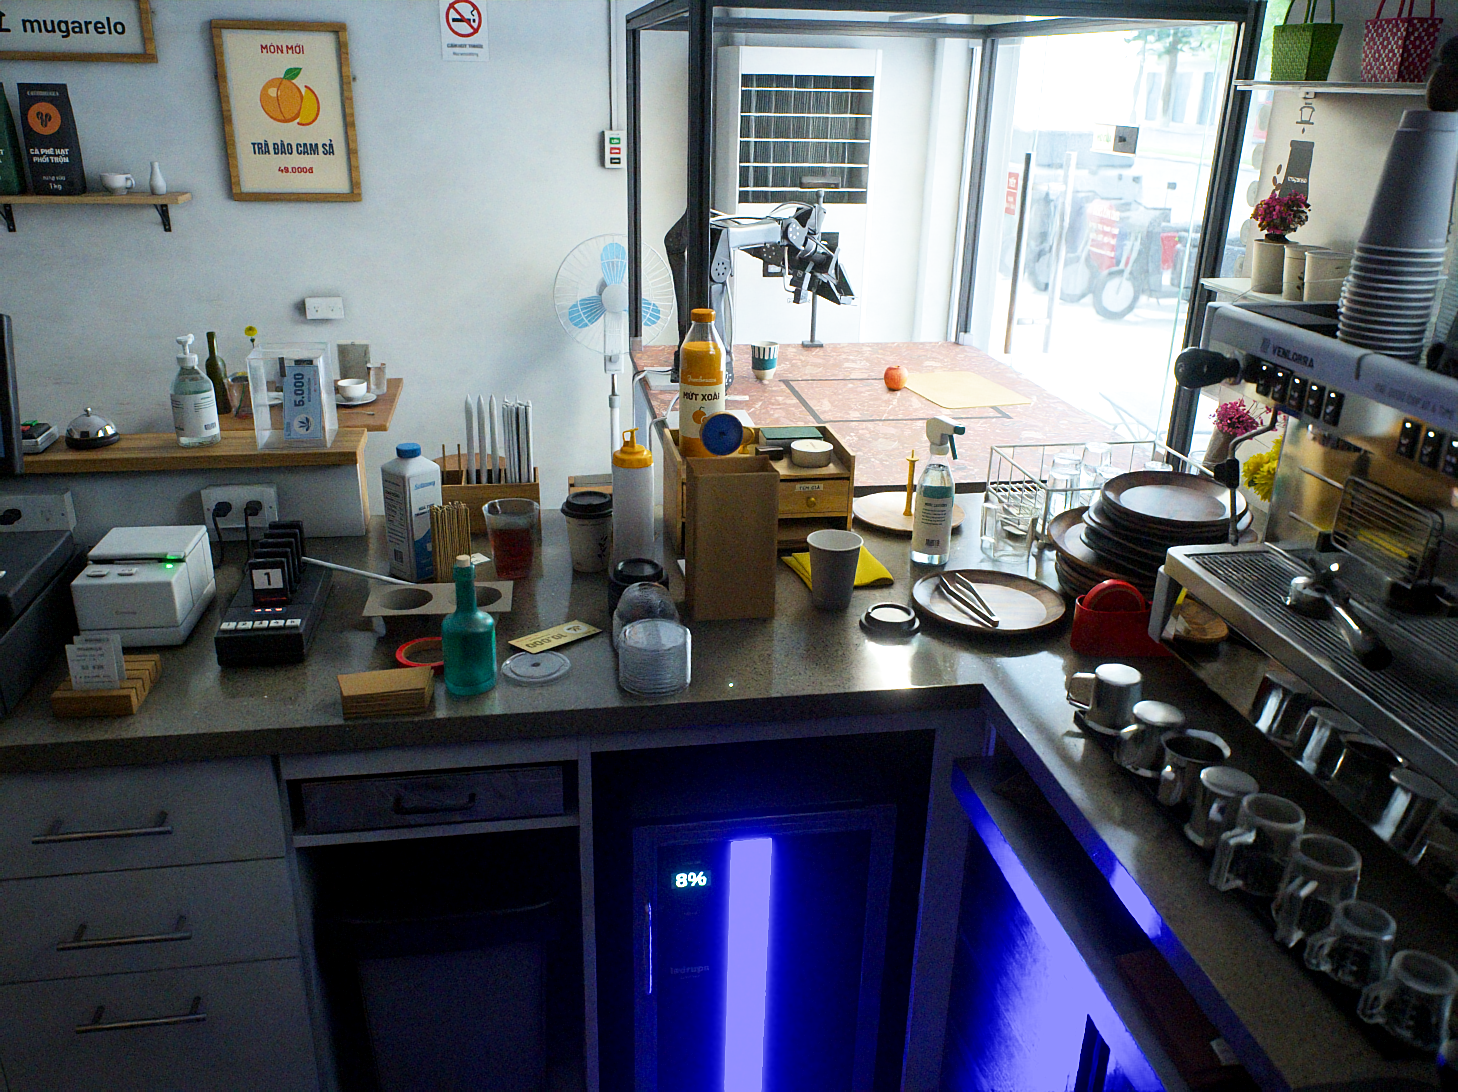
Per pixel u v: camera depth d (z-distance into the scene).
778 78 4.075
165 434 2.140
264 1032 1.734
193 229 3.973
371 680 1.588
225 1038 1.727
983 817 1.585
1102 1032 1.269
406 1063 1.859
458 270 4.160
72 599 1.779
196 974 1.679
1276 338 1.409
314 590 1.821
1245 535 1.876
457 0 3.847
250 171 3.926
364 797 1.625
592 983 1.798
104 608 1.704
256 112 3.865
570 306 4.269
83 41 3.714
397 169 4.007
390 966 1.777
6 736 1.506
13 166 3.712
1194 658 1.600
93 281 3.982
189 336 2.039
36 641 1.644
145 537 1.813
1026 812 1.569
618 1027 2.274
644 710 1.616
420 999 1.811
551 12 3.907
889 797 1.803
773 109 3.905
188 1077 1.742
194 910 1.641
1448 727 1.219
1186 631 1.622
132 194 3.825
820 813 1.770
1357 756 1.295
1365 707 1.272
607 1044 2.233
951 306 4.369
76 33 3.702
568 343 4.317
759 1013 1.899
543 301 4.247
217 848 1.611
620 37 3.968
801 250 2.912
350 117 3.905
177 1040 1.715
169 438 2.117
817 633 1.830
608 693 1.641
